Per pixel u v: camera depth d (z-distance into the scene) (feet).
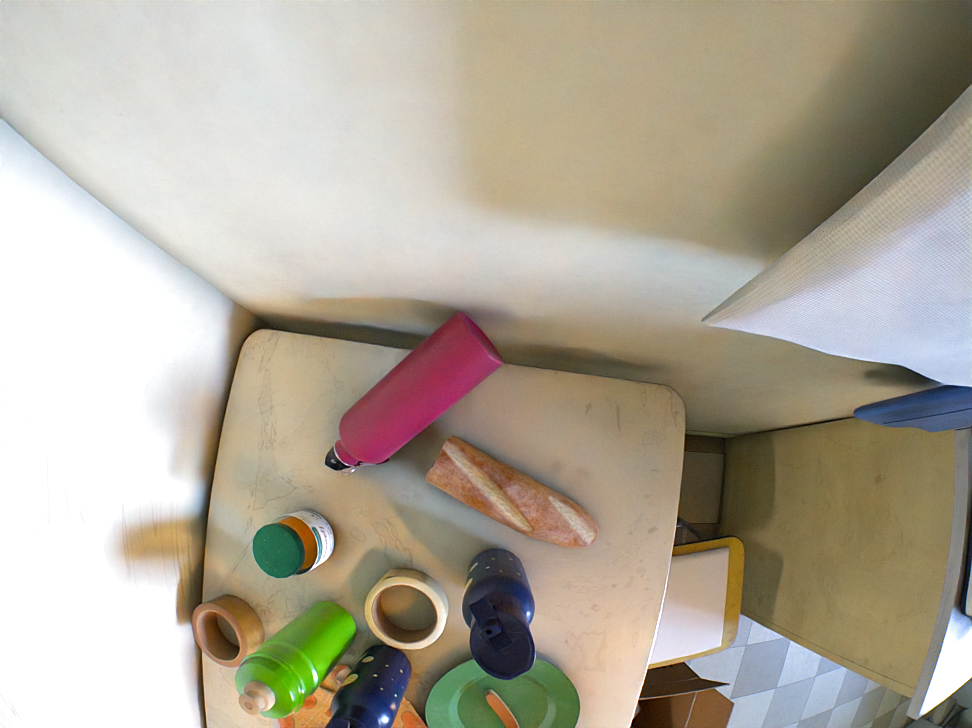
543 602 1.327
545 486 1.374
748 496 3.187
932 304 0.288
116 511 0.929
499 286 1.103
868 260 0.298
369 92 0.481
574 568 1.364
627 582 1.336
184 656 1.137
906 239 0.239
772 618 2.245
